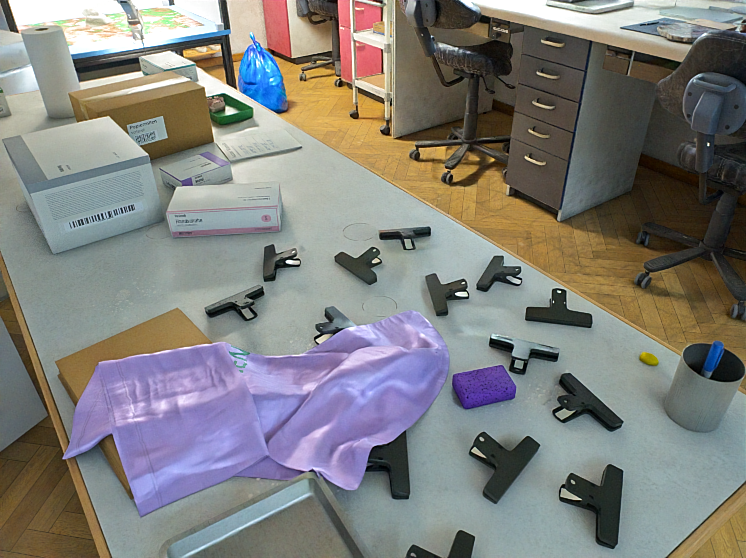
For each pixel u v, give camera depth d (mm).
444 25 2920
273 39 5554
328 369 946
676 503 750
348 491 771
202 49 5108
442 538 716
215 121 1864
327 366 951
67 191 1206
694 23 2426
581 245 2874
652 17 2625
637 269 2701
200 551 704
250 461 790
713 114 1974
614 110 2875
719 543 1617
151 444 800
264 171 1571
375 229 1317
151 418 820
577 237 2934
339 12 4525
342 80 5080
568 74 2680
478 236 1288
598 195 3155
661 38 2317
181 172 1465
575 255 2802
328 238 1288
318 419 859
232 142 1722
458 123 4219
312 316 1069
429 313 1071
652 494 761
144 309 1091
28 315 1081
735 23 2251
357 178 1530
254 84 4273
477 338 1014
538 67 2802
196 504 758
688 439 832
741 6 2762
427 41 3042
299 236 1297
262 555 700
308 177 1538
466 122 3519
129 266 1209
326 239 1285
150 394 873
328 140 3991
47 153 1282
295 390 899
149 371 911
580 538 713
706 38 1950
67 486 1793
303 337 1022
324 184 1504
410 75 3814
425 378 921
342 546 708
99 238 1291
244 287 1144
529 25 2727
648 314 2434
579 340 1006
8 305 2537
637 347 990
